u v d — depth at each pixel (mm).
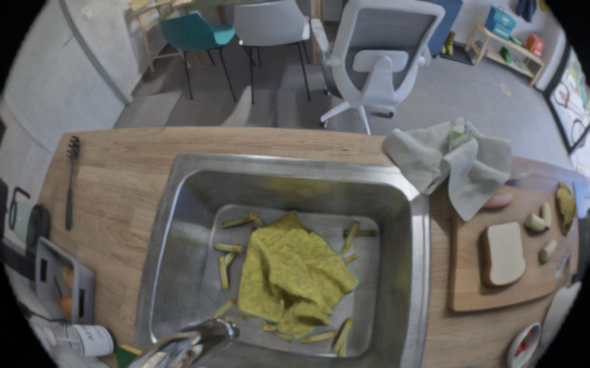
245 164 448
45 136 1029
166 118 1777
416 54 897
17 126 664
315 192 475
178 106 1824
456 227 344
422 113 1595
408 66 1004
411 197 393
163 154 481
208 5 1411
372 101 1102
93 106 1523
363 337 433
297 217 545
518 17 1239
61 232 411
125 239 398
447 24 1383
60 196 463
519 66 1644
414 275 334
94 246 393
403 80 1049
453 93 1680
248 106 1734
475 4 1441
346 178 419
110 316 322
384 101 1104
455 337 273
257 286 480
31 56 607
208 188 514
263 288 479
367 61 938
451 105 1620
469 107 1605
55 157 541
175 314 399
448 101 1640
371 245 527
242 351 398
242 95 1795
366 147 447
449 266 333
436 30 1400
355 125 1580
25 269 257
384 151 440
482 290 285
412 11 616
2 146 495
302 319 439
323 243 532
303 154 451
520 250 277
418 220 373
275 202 549
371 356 378
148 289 350
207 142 483
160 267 373
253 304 465
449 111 1593
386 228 497
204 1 1374
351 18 689
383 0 596
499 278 266
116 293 346
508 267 270
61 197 461
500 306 263
